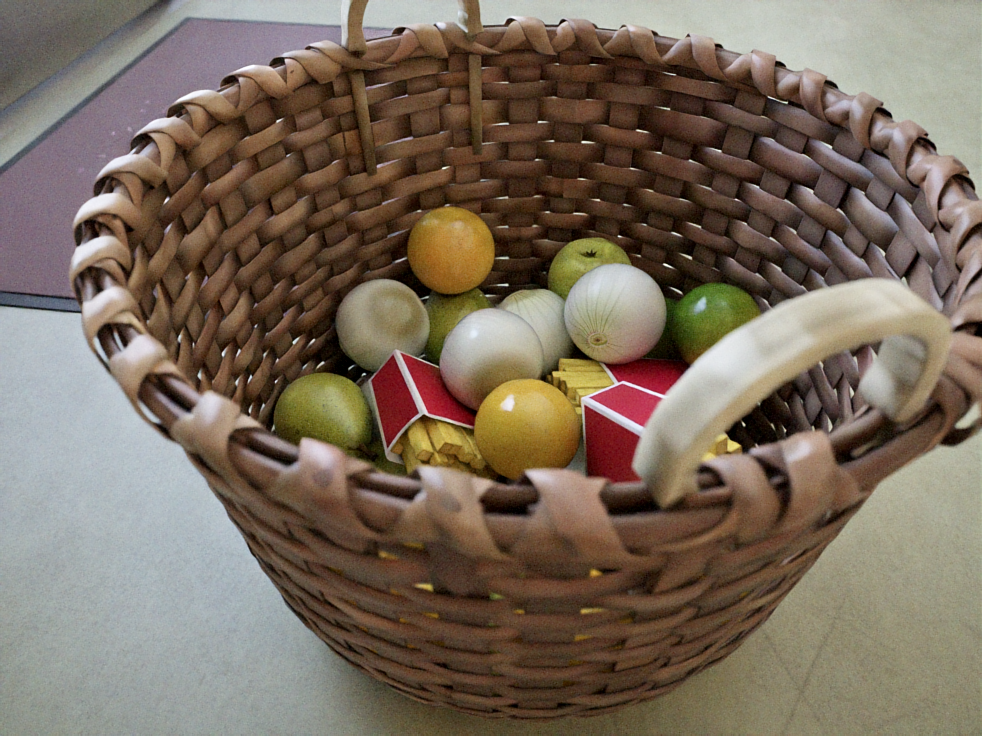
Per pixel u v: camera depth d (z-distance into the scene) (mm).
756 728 518
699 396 243
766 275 601
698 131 602
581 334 589
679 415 247
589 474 533
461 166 660
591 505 253
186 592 591
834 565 611
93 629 568
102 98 1230
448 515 255
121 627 569
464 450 538
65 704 528
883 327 242
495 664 374
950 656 556
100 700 530
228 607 582
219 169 519
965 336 311
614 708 441
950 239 417
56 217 971
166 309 453
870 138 484
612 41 588
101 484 667
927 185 432
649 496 268
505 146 657
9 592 590
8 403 738
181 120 469
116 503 652
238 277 553
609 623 339
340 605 377
